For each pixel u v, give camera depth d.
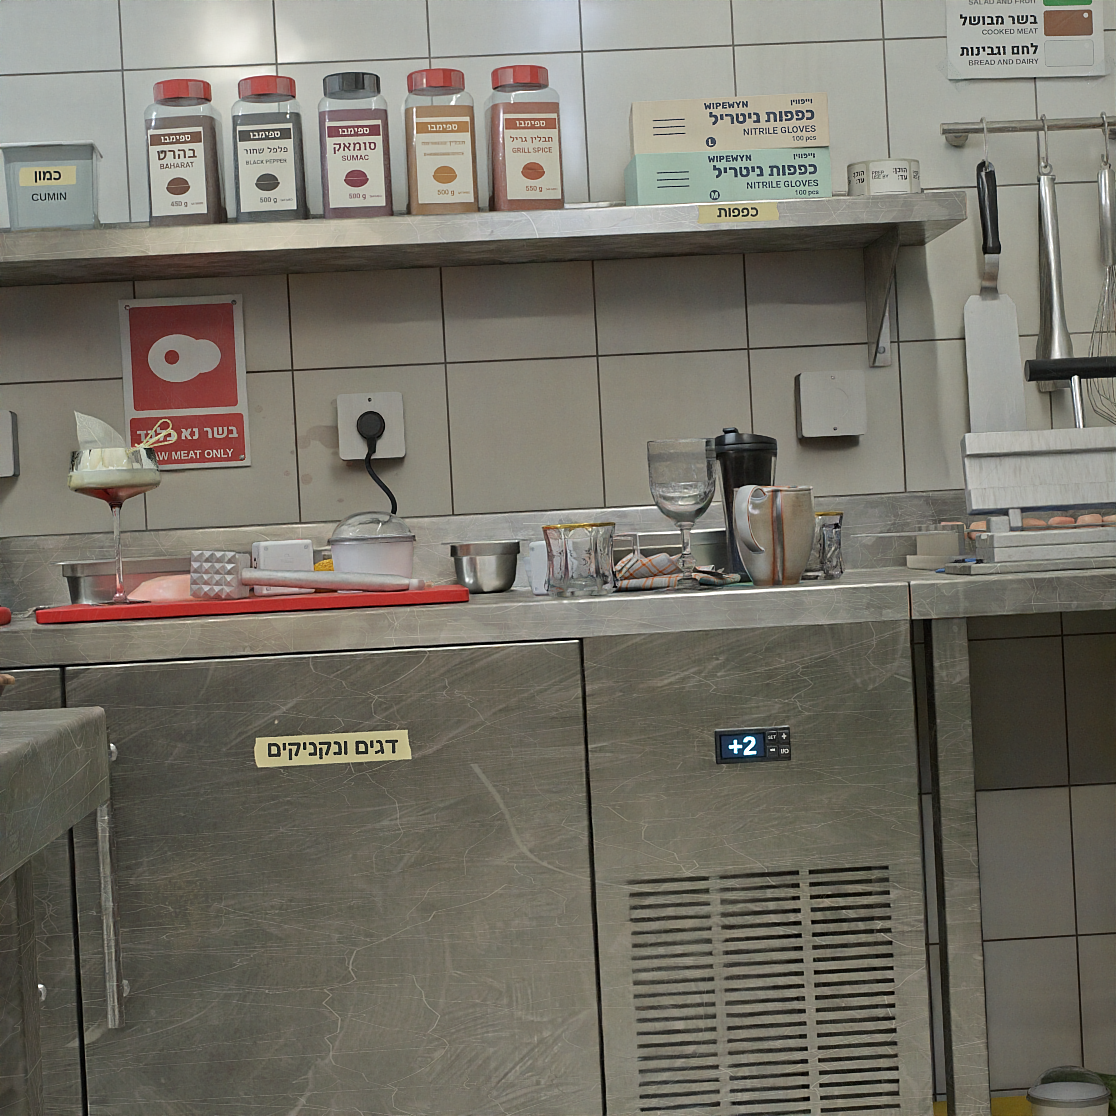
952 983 2.531
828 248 3.180
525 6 3.171
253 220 2.965
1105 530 2.632
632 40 3.178
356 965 2.470
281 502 3.160
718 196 2.952
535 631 2.477
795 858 2.492
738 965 3.139
